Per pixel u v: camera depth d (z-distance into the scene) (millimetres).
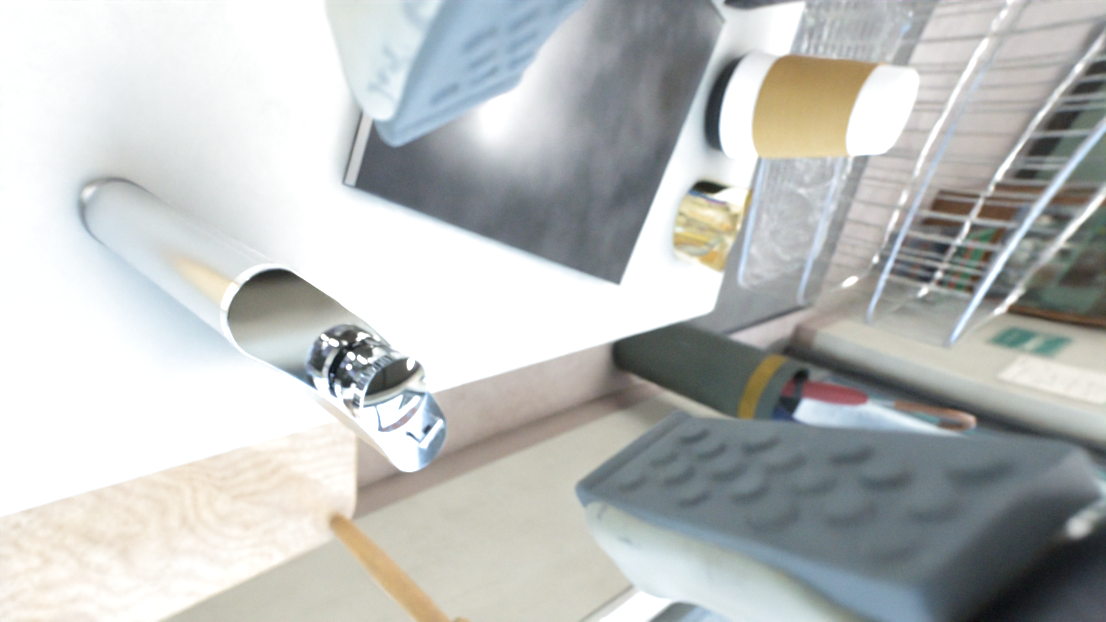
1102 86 4106
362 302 318
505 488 1501
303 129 265
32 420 240
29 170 211
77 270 230
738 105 431
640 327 511
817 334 2853
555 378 1795
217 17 229
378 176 285
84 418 252
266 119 253
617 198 407
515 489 1502
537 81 325
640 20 358
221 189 252
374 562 737
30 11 198
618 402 1982
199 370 276
